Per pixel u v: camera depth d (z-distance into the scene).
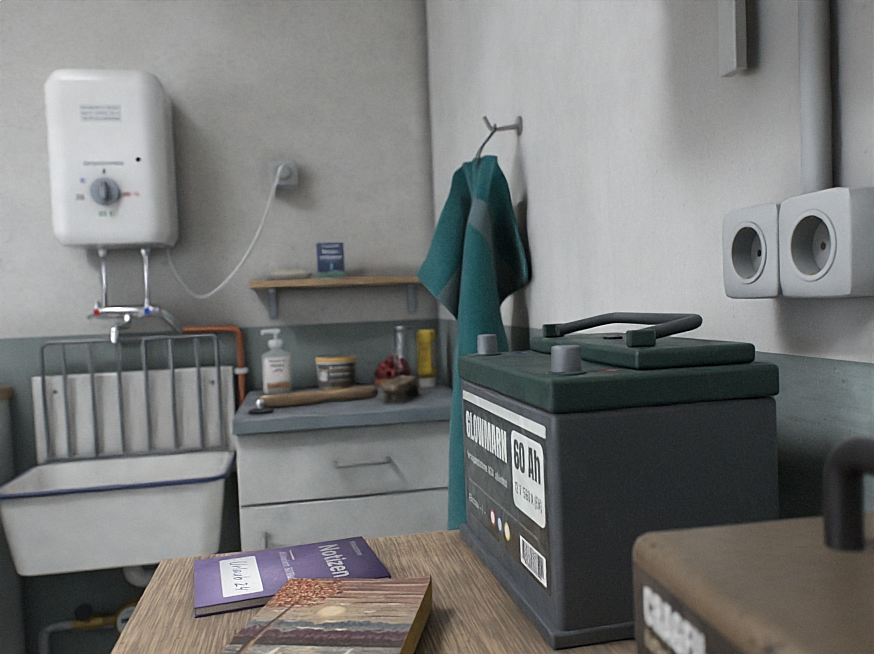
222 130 1.929
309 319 1.987
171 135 1.836
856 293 0.452
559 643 0.463
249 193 1.947
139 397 1.884
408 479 1.544
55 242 1.862
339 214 1.993
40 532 1.573
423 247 2.039
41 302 1.861
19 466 1.864
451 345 1.892
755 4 0.598
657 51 0.761
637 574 0.287
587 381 0.463
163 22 1.893
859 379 0.506
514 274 1.265
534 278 1.196
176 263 1.918
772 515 0.497
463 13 1.589
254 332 1.961
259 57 1.940
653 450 0.476
